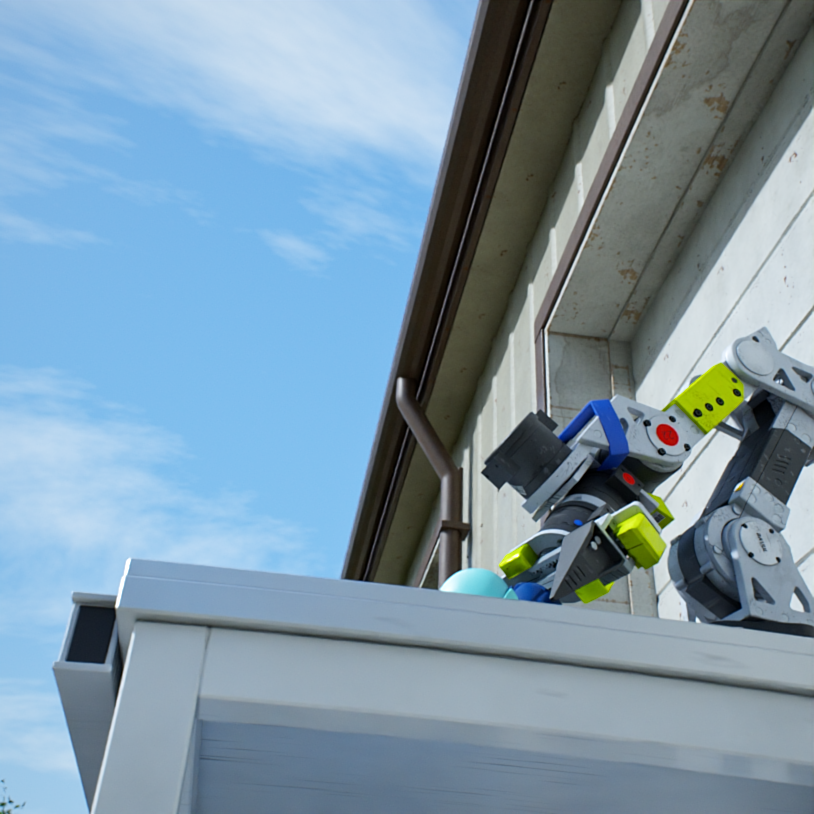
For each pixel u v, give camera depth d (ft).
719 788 2.490
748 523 2.685
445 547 11.126
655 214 7.637
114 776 1.664
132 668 1.757
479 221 9.846
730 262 6.954
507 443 2.615
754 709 1.919
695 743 1.863
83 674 1.891
